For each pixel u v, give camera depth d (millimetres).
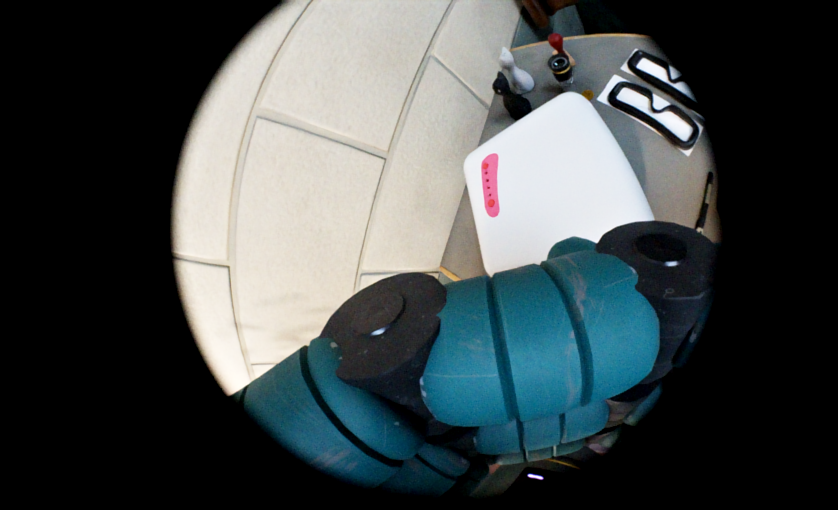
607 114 253
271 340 255
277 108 189
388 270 402
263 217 219
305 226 266
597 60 257
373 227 348
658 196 195
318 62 199
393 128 314
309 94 211
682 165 166
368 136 290
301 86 199
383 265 386
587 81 276
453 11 292
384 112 294
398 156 338
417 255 440
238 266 203
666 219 185
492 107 437
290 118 208
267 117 186
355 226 324
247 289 217
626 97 226
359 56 233
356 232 328
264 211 218
